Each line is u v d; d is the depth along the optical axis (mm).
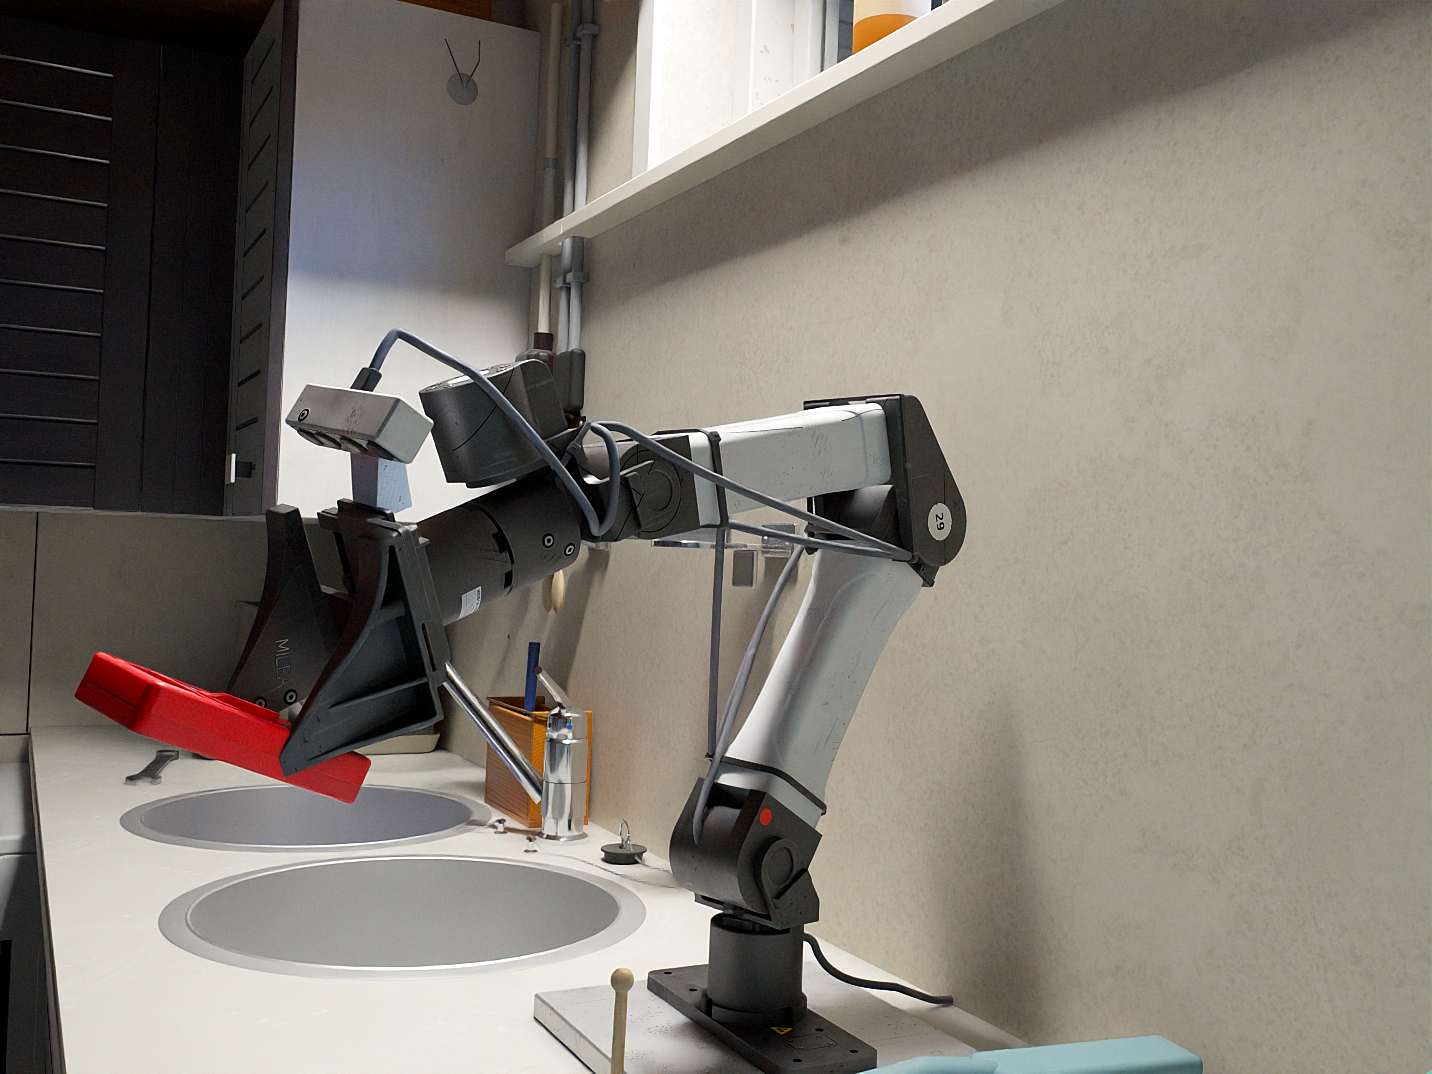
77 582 2281
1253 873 773
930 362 1068
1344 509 730
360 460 696
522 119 1909
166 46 2019
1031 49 976
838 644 916
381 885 1392
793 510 833
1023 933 943
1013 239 985
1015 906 951
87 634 2288
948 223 1055
